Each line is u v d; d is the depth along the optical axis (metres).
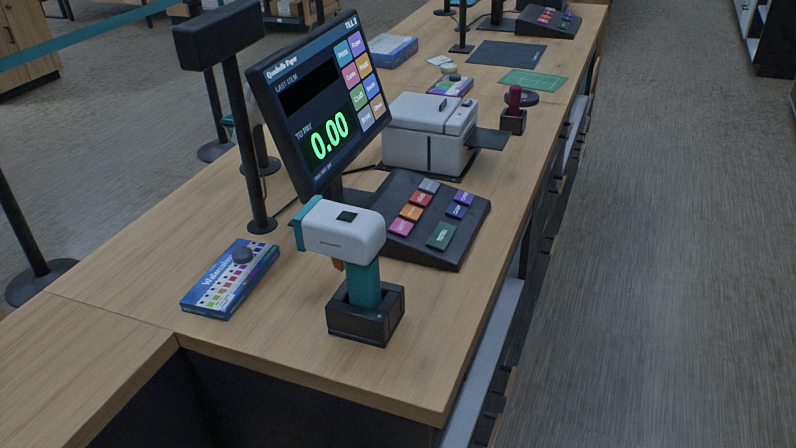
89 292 1.043
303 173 0.981
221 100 4.164
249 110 1.266
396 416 0.852
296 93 0.976
